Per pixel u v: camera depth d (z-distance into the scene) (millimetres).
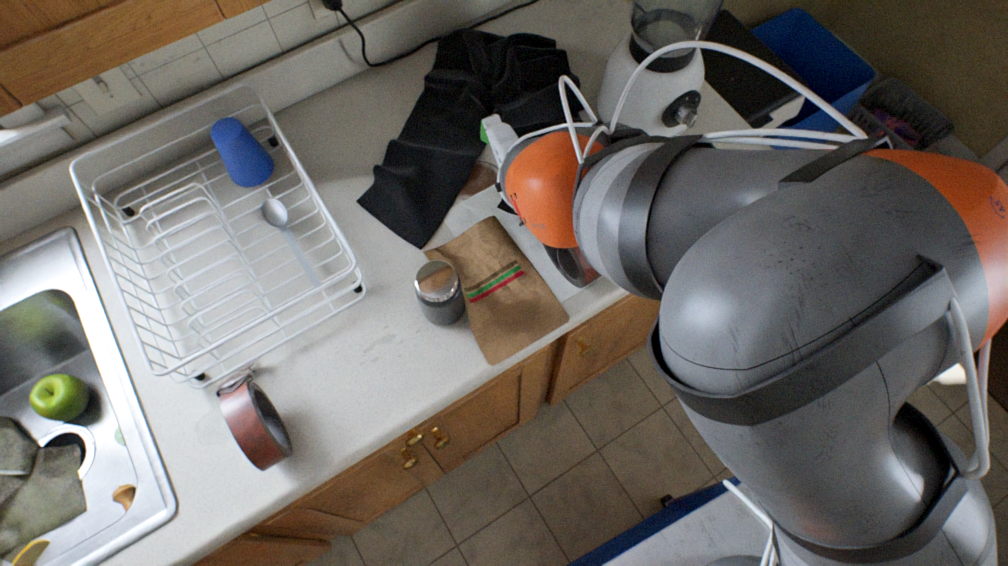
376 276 987
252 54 1037
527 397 1410
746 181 441
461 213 1033
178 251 1012
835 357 303
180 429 890
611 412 1796
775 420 322
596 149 678
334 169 1075
